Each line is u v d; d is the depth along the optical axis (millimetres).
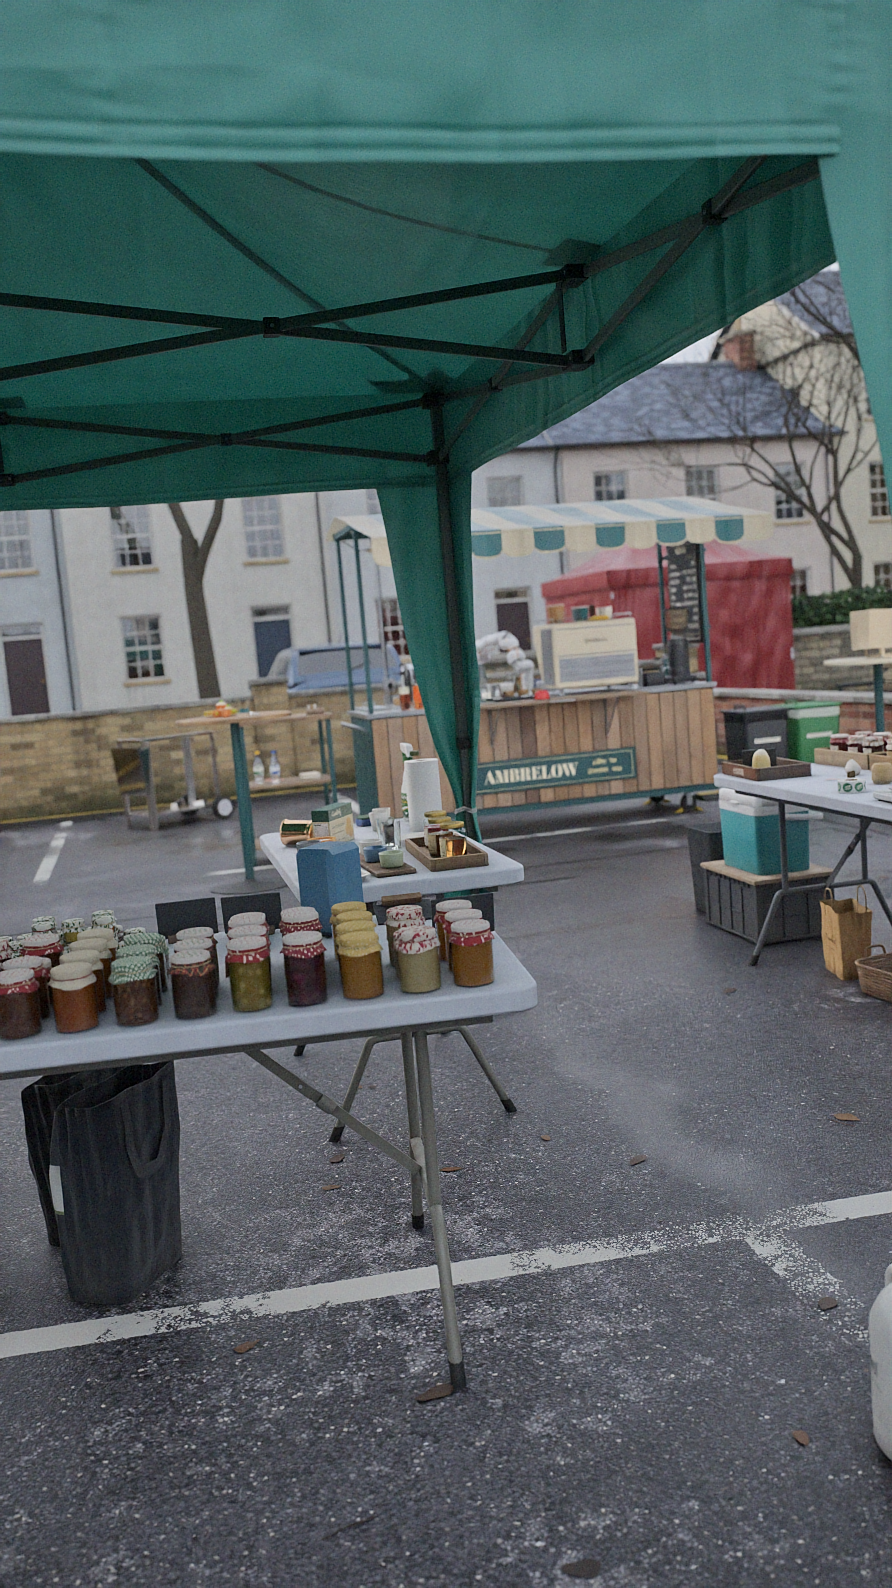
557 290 3090
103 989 2284
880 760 4723
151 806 10653
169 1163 2869
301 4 1420
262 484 4462
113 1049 2135
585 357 3043
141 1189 2758
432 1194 2435
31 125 1368
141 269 3608
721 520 8045
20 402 4201
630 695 8620
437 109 1468
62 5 1361
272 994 2310
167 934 2812
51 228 3403
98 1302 2735
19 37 1354
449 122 1476
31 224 3374
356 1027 2187
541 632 9123
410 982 2232
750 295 2332
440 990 2244
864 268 1598
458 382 4333
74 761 12068
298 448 4440
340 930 2314
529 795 8852
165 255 3588
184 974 2171
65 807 12089
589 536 7853
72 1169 2701
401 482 4562
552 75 1499
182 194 3444
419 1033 2397
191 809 10924
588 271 3011
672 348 2703
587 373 3178
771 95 1557
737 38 1542
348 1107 3541
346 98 1441
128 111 1393
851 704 10232
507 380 3706
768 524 8119
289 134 1438
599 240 2958
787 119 1563
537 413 3546
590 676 8976
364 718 8611
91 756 12101
